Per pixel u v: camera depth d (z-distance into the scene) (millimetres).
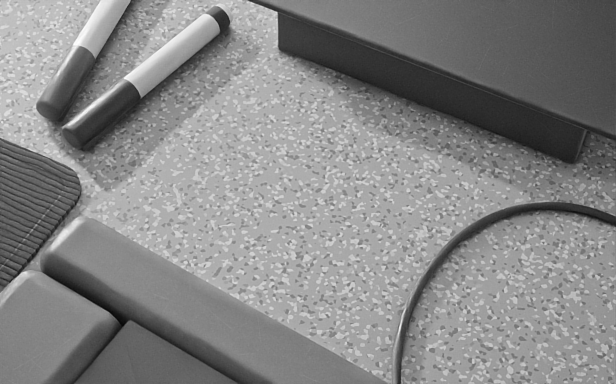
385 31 641
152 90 664
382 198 614
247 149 636
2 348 364
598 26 645
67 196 608
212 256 588
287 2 656
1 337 366
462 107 641
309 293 574
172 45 666
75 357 363
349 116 652
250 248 592
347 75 673
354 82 670
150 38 693
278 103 659
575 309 569
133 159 630
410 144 639
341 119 651
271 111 654
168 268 385
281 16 663
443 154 634
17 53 683
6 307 374
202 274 581
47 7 710
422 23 645
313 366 360
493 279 580
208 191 616
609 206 611
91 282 382
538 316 566
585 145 639
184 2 714
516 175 625
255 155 633
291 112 654
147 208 608
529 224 603
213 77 672
